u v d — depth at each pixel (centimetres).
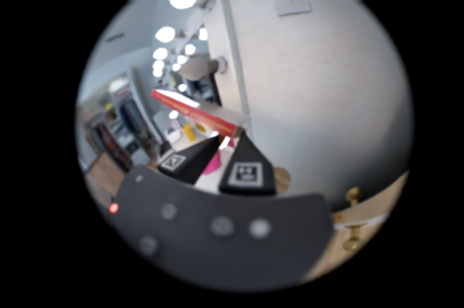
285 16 8.8
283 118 22.8
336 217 7.0
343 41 5.8
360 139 10.8
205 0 7.6
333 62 9.3
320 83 13.1
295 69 14.8
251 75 21.5
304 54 12.0
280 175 25.0
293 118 21.0
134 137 115.1
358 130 10.8
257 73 20.2
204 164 8.1
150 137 154.7
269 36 13.3
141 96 93.8
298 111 19.3
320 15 5.2
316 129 18.3
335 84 11.2
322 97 14.2
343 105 11.7
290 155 27.9
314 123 18.0
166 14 19.5
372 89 5.7
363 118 9.2
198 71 14.5
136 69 73.4
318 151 20.4
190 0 5.7
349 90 9.6
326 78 11.8
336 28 5.1
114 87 61.7
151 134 171.6
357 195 7.1
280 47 13.7
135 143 116.9
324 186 24.1
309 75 13.7
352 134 12.2
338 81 10.5
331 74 10.8
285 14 8.3
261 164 5.7
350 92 9.6
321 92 13.9
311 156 22.7
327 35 7.1
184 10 15.2
